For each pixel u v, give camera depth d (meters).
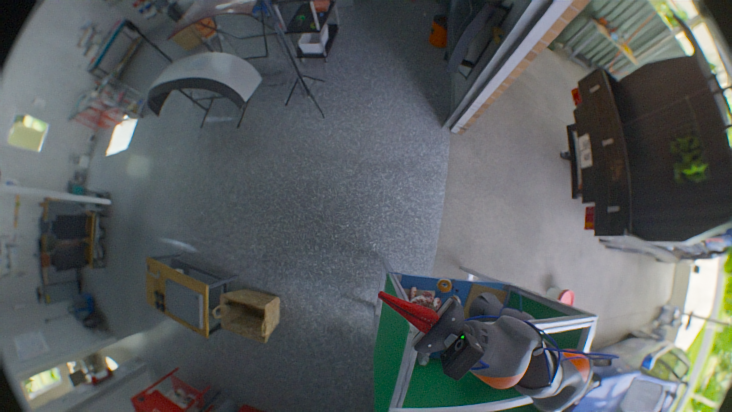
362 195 1.854
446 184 1.861
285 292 1.795
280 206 1.848
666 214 0.574
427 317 0.292
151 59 2.058
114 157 1.915
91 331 1.356
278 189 1.859
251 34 2.018
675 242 0.481
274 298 1.716
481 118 1.911
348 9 2.035
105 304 1.737
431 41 1.938
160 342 1.725
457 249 1.821
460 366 0.219
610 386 0.857
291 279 1.804
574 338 0.530
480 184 1.862
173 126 1.925
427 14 2.031
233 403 1.649
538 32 0.574
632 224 0.891
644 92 0.628
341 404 1.707
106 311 1.727
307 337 1.765
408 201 1.850
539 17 0.503
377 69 1.949
